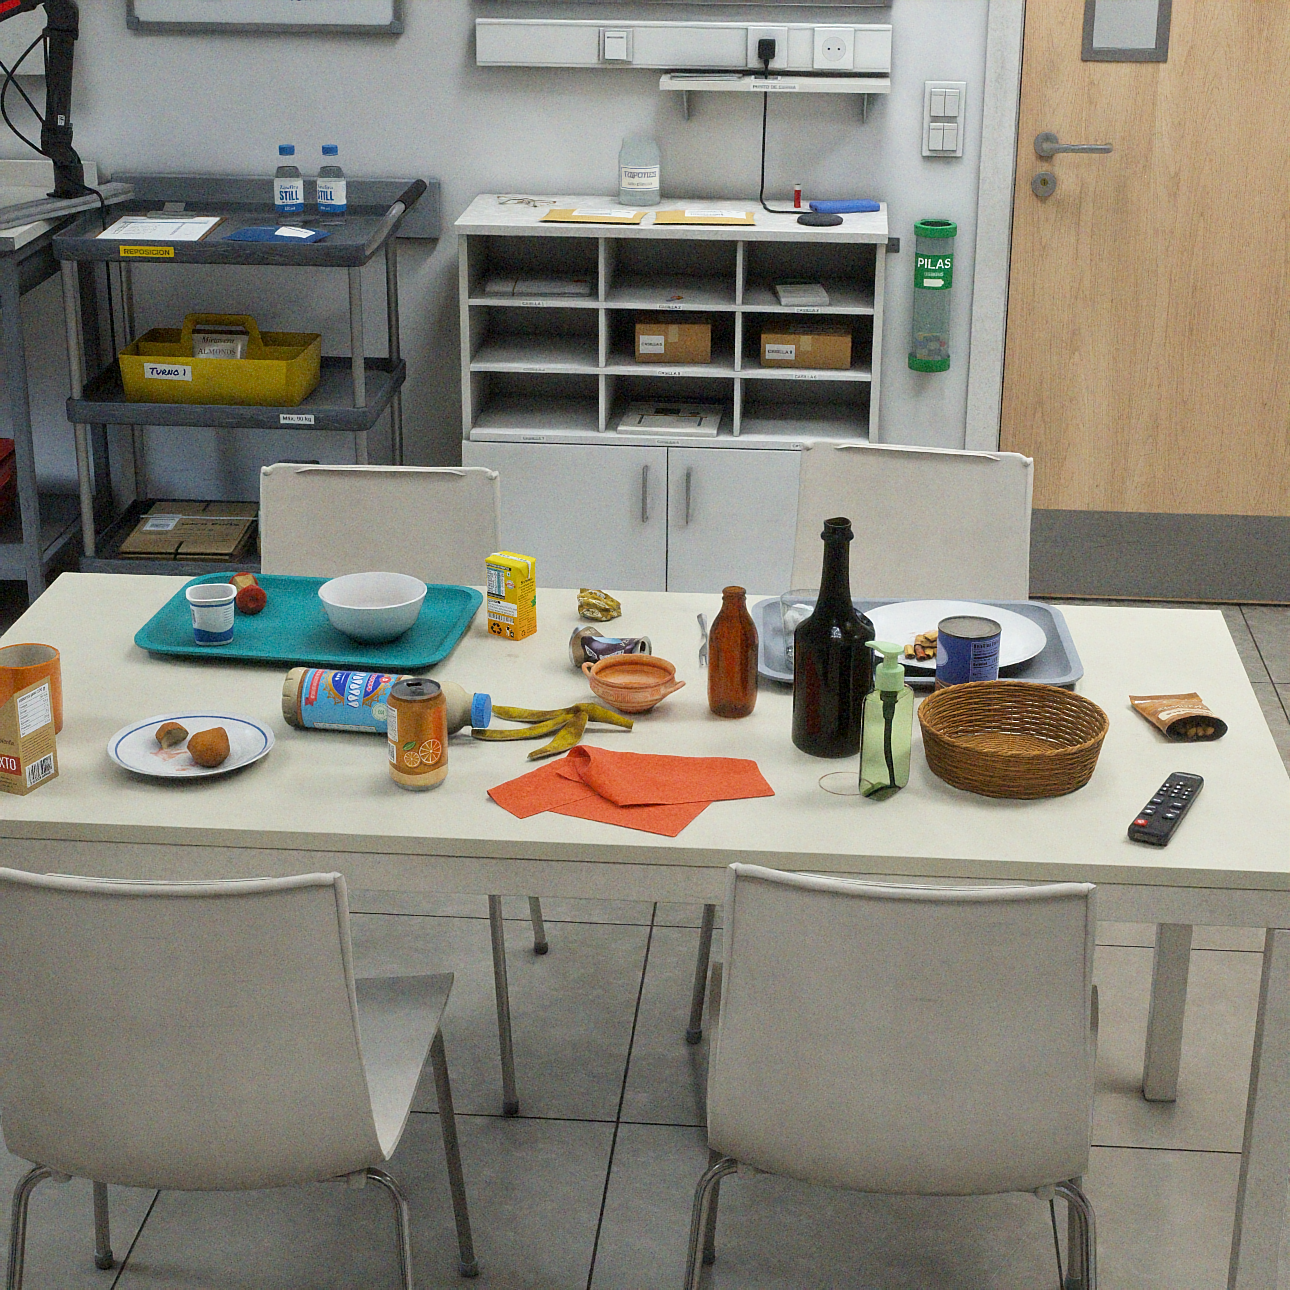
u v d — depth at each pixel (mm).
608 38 5034
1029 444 5319
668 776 2691
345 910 2328
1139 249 5145
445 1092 2903
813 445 3734
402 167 5212
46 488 5548
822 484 3753
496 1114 3404
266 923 2321
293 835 2561
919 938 2321
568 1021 3651
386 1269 3060
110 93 5206
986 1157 2431
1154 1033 3406
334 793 2651
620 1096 3451
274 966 2342
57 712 2787
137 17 5129
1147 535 5370
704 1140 3345
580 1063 3536
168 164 5252
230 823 2576
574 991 3738
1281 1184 2619
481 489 3587
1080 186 5107
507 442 5063
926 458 3718
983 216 5135
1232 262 5138
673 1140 3345
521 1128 3371
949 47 5026
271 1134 2426
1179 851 2525
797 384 5287
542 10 5068
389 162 5210
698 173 5164
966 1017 2353
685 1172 3270
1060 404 5280
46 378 5452
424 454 5443
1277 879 2486
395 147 5197
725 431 5076
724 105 5107
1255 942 3903
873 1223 3161
